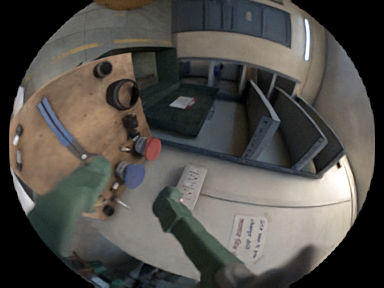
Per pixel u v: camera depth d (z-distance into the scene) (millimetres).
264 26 666
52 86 65
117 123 295
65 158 142
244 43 1106
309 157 307
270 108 340
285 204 312
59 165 124
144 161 506
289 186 379
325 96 840
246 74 956
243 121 759
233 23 842
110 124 269
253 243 227
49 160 96
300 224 222
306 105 569
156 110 676
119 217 299
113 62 188
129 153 384
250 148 400
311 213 236
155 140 407
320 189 310
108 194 293
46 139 86
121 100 280
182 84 1006
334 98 608
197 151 516
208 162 505
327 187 298
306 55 661
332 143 286
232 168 478
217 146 578
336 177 313
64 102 113
